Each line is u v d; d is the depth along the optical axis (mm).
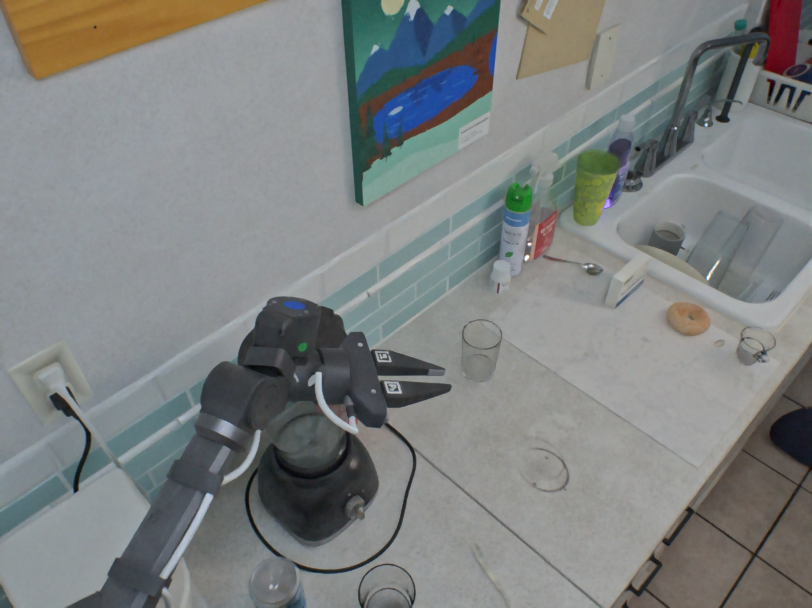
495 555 1079
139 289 895
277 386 678
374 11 919
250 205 961
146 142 794
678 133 1871
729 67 1945
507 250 1486
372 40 943
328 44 917
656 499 1148
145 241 863
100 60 709
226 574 1058
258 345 692
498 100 1282
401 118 1071
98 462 986
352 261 1185
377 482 1124
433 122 1136
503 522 1119
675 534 1278
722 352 1375
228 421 640
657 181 1768
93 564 803
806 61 2131
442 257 1407
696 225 1854
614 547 1088
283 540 1097
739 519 2098
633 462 1198
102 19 671
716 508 2124
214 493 613
